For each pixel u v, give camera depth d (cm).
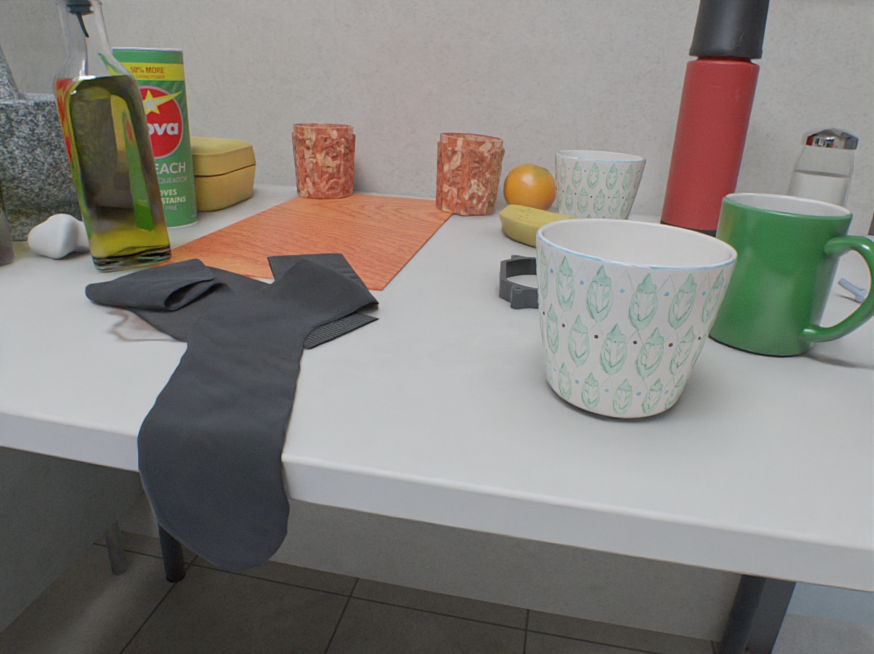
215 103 92.4
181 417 30.0
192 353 36.8
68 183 58.4
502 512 26.7
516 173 78.2
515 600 114.9
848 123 77.2
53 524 98.5
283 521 28.4
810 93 76.9
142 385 33.5
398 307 46.5
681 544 25.6
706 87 65.1
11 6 80.1
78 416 30.2
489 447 29.4
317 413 31.6
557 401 34.0
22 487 91.5
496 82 83.8
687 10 76.4
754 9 61.8
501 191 88.9
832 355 41.7
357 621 110.6
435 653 105.1
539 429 31.2
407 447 29.1
